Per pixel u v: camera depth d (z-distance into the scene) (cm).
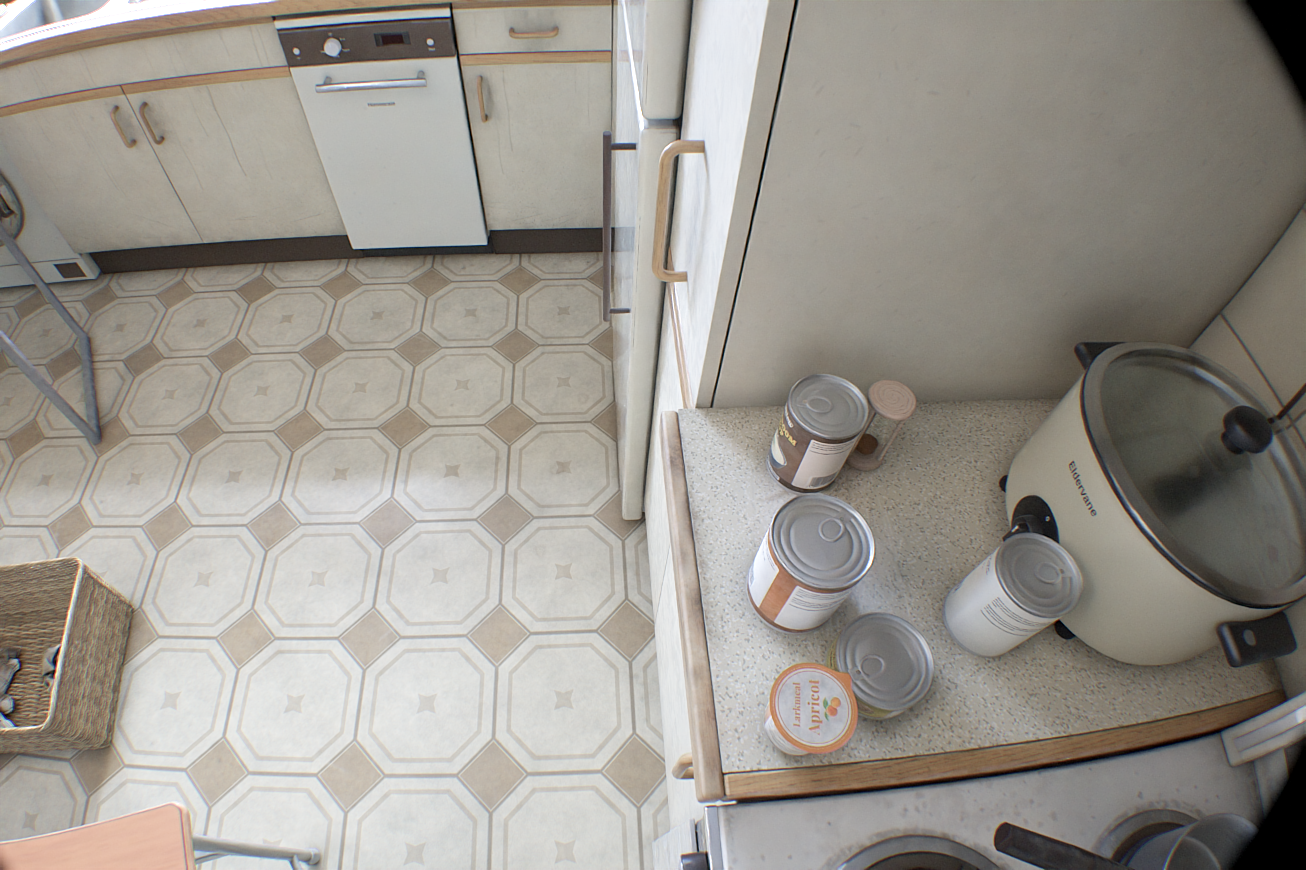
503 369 196.7
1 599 140.0
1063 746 53.3
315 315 209.3
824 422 60.7
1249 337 60.6
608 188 89.8
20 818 119.9
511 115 180.1
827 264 58.1
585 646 148.7
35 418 183.9
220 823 124.4
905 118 46.7
